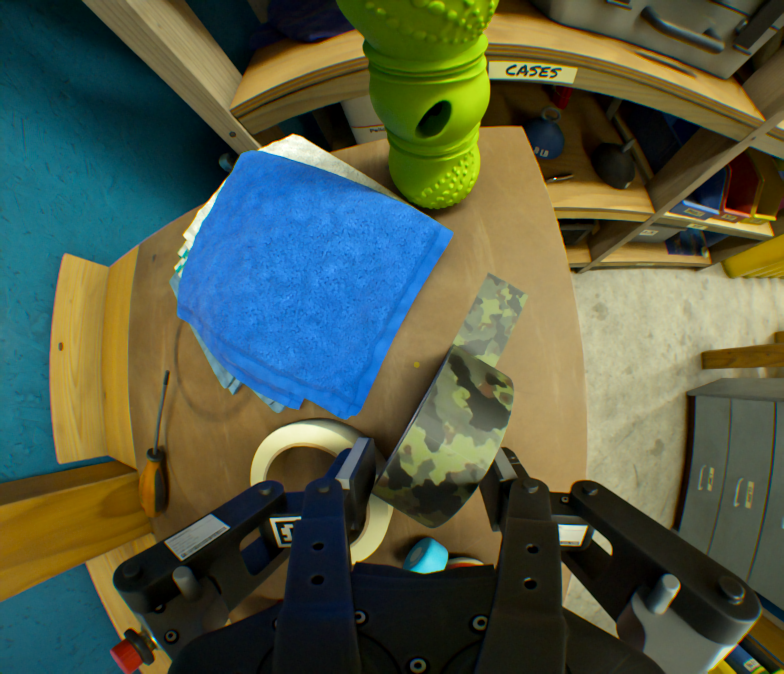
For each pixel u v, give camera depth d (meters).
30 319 0.142
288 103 0.236
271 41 0.222
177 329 0.216
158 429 0.188
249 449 0.188
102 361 0.257
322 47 0.202
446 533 0.155
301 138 0.183
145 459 0.218
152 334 0.226
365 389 0.167
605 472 0.841
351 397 0.166
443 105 0.094
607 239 0.683
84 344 0.230
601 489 0.055
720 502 0.415
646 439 0.807
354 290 0.146
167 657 0.165
